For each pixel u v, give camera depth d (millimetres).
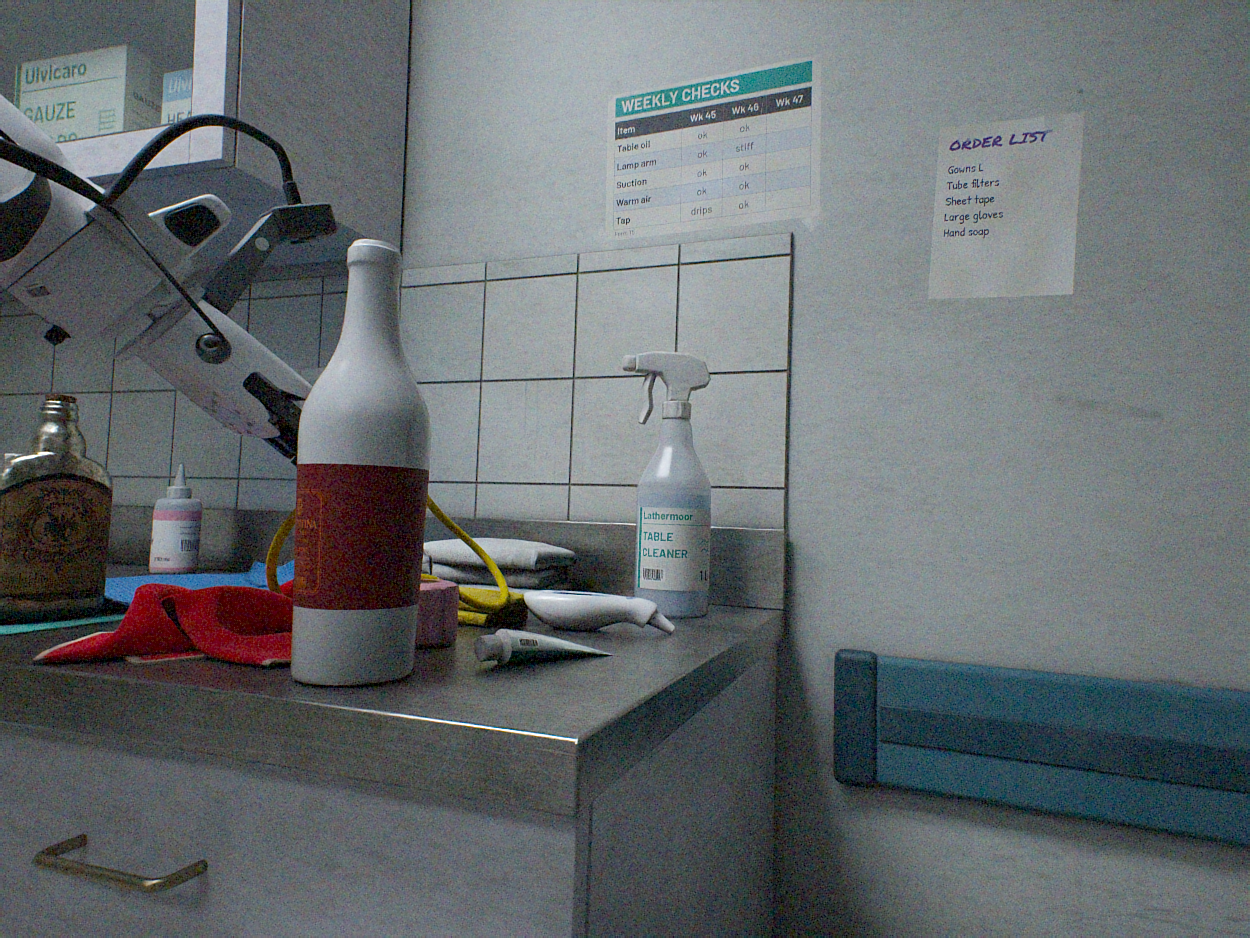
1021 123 911
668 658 593
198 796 485
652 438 1036
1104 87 886
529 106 1146
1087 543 859
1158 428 844
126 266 494
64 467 683
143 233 497
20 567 659
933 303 931
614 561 1025
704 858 635
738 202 1023
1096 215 879
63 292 483
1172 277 850
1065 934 843
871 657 906
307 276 1270
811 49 1002
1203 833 790
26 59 1036
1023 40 918
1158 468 841
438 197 1191
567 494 1074
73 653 519
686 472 849
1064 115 896
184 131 502
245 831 471
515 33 1162
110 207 477
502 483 1114
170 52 948
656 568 839
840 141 983
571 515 1069
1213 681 813
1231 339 828
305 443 477
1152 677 831
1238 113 841
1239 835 780
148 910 492
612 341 1066
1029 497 881
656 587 838
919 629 911
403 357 509
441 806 426
